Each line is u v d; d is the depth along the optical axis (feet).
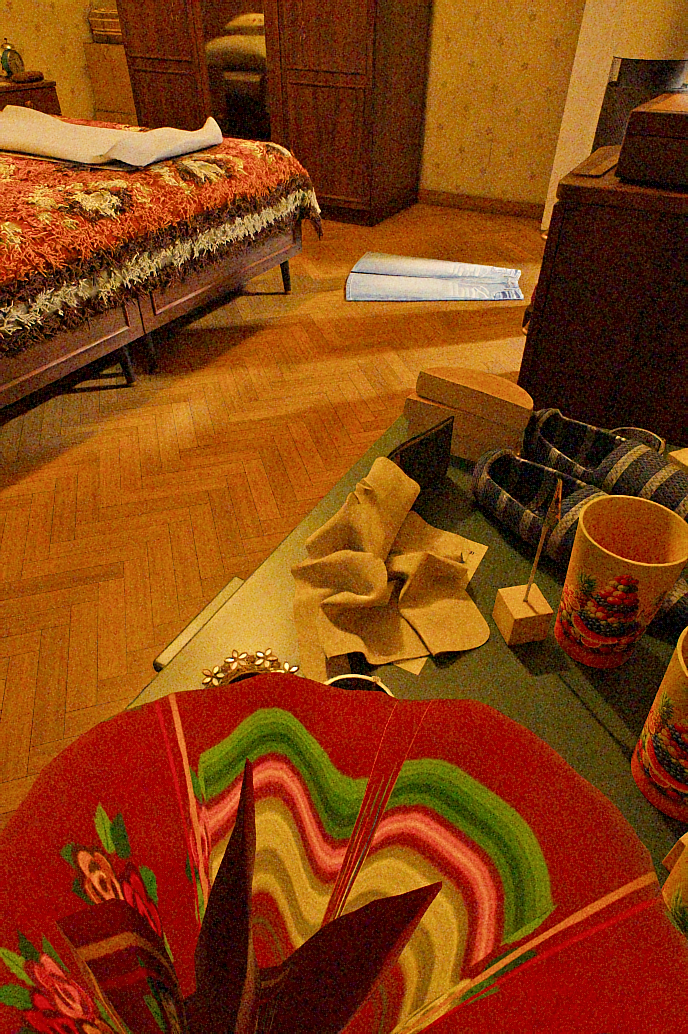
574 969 0.816
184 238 6.074
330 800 0.976
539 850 0.930
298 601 1.853
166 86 10.869
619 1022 0.772
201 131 6.718
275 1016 0.641
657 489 2.076
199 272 6.388
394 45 9.502
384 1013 0.756
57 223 5.029
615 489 2.122
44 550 4.462
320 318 7.677
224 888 0.695
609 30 8.728
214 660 1.730
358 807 0.967
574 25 9.430
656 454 2.180
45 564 4.354
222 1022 0.655
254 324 7.522
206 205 6.190
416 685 1.673
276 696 1.141
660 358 3.206
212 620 1.839
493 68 10.189
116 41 11.237
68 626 3.933
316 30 9.259
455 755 1.050
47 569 4.317
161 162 6.367
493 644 1.781
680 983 0.837
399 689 1.663
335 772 1.012
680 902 1.014
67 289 5.107
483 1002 0.774
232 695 1.144
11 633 3.889
